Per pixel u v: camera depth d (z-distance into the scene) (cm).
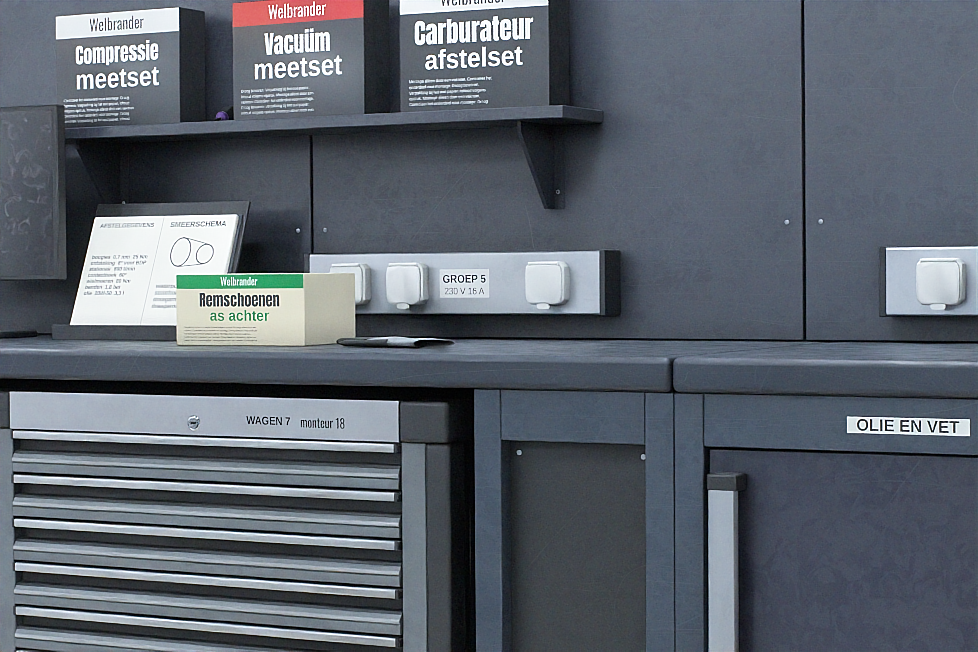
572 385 324.1
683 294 388.2
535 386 327.1
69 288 450.8
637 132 391.5
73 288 450.3
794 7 377.4
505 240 404.2
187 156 436.4
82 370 365.6
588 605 328.4
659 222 390.0
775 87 379.4
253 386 392.1
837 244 374.9
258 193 428.9
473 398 357.3
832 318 375.6
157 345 383.4
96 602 368.7
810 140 376.7
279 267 427.0
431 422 337.7
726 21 383.2
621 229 393.4
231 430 355.0
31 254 424.7
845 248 374.3
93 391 379.3
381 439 342.1
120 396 365.1
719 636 312.4
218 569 357.1
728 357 313.9
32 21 453.6
